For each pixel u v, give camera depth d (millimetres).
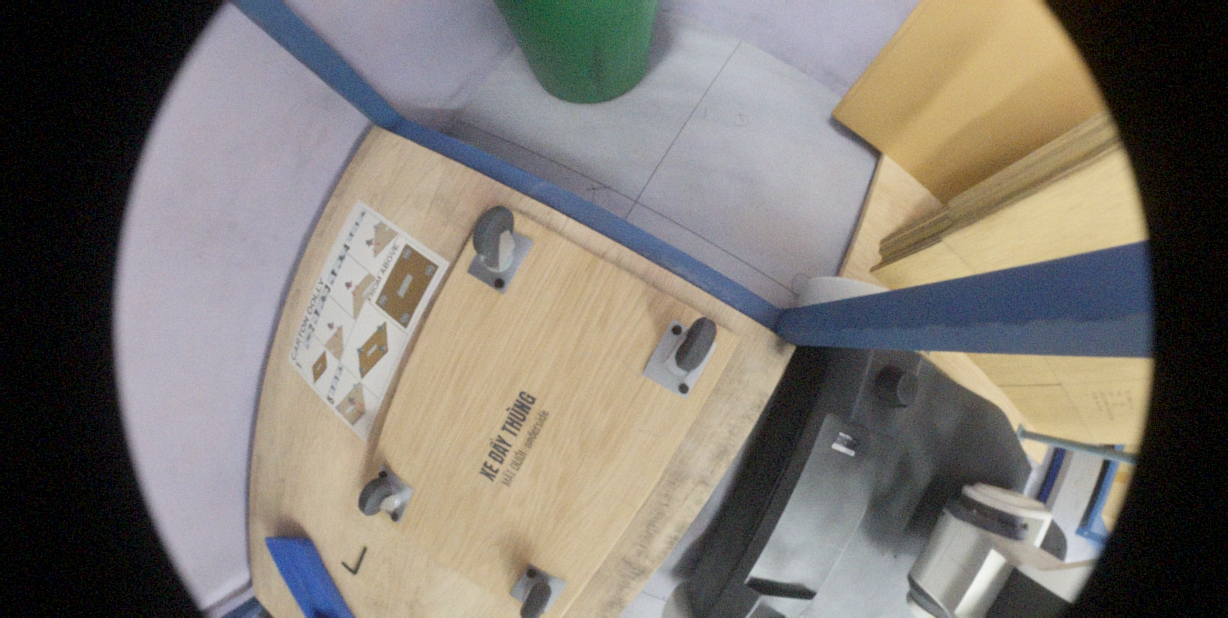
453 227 382
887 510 397
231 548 330
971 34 231
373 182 385
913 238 441
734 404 374
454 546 351
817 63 547
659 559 368
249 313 338
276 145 273
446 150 398
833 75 551
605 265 362
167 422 198
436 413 357
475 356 359
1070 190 157
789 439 416
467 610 364
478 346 359
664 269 380
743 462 568
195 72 107
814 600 392
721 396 375
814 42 501
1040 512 231
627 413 357
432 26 386
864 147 588
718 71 593
